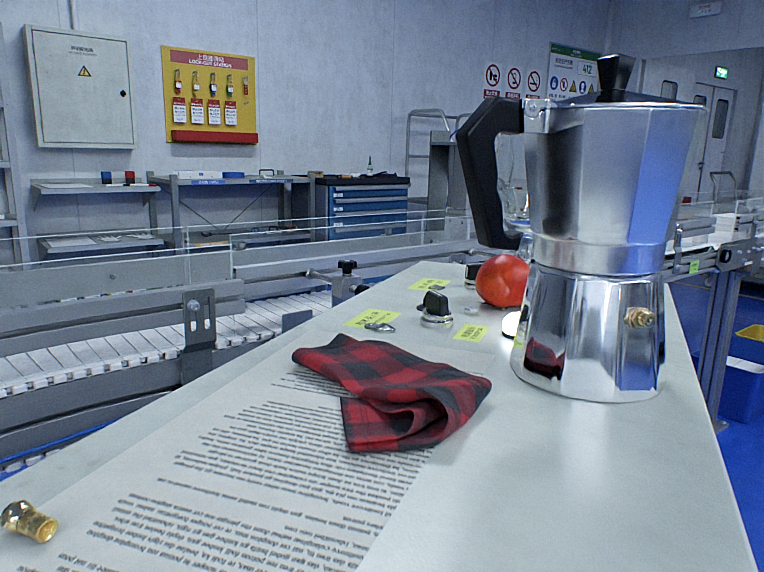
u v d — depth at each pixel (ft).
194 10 11.191
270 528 0.743
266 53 12.286
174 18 10.992
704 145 26.724
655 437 0.999
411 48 14.694
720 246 6.482
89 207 10.714
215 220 12.309
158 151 11.291
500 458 0.923
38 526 0.694
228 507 0.783
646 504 0.808
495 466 0.900
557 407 1.111
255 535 0.729
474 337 1.517
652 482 0.862
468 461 0.913
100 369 2.488
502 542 0.725
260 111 12.461
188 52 11.237
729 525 0.765
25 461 2.385
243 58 11.952
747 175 29.969
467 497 0.818
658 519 0.775
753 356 9.301
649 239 1.095
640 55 19.092
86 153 10.504
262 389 1.162
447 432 0.936
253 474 0.863
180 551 0.697
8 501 0.794
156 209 11.488
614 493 0.833
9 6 9.374
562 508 0.796
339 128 13.811
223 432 0.985
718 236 7.037
